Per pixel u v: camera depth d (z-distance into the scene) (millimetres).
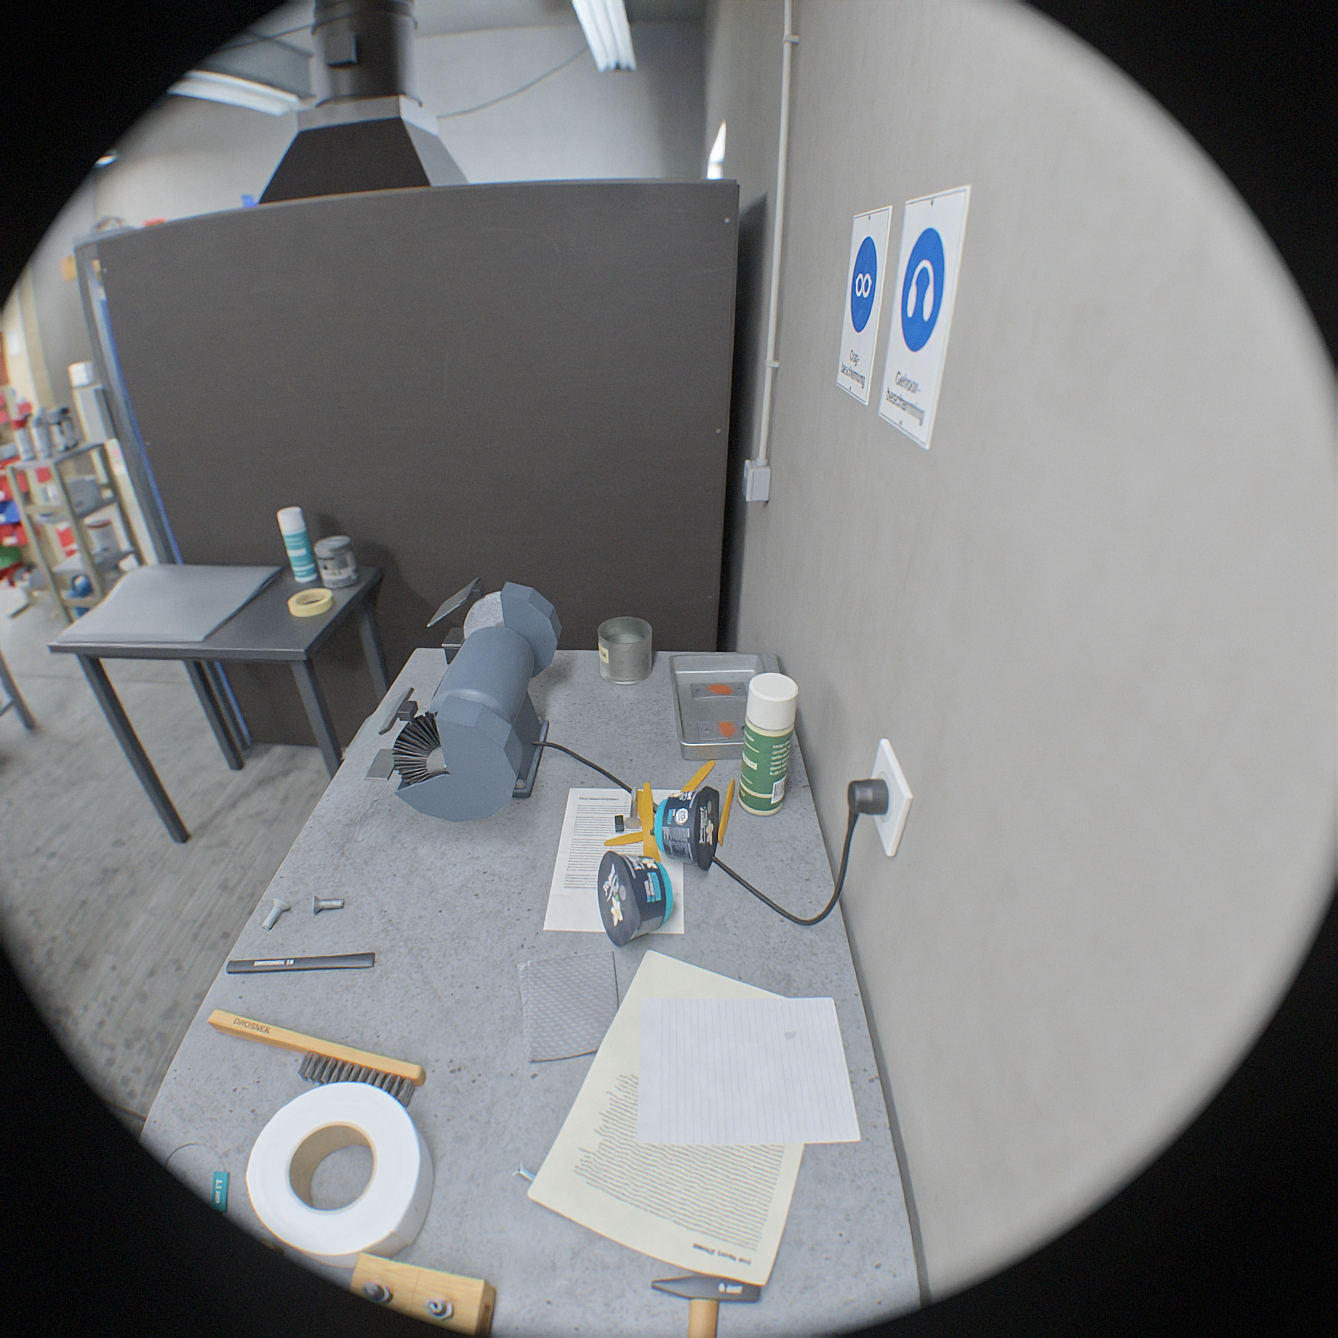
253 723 2227
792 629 1148
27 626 3163
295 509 1718
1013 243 388
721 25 2639
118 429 1686
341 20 1515
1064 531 349
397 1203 444
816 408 975
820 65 872
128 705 2556
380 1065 570
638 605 1943
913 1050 534
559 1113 560
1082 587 332
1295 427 192
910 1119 524
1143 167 254
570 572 1892
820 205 920
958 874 474
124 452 1722
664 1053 611
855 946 728
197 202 4661
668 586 1908
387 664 2077
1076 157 308
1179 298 247
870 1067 594
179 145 4398
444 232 1439
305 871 800
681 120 4429
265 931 718
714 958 706
